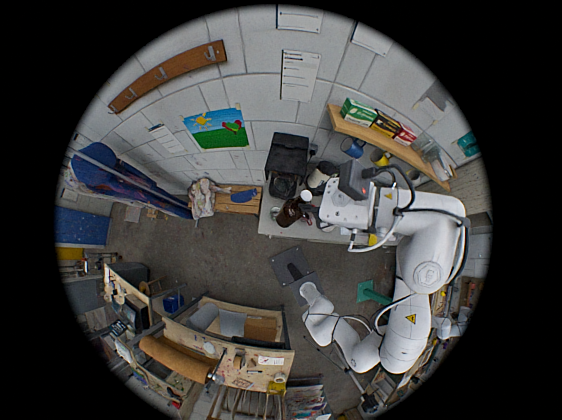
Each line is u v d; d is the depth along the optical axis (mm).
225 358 564
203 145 669
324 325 343
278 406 561
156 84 178
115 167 408
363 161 637
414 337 65
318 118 432
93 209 1164
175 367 287
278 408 533
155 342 367
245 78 266
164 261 1541
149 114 315
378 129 291
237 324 1195
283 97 349
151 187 811
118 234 1614
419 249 84
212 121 478
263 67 222
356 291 1461
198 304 1417
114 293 654
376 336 180
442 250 57
